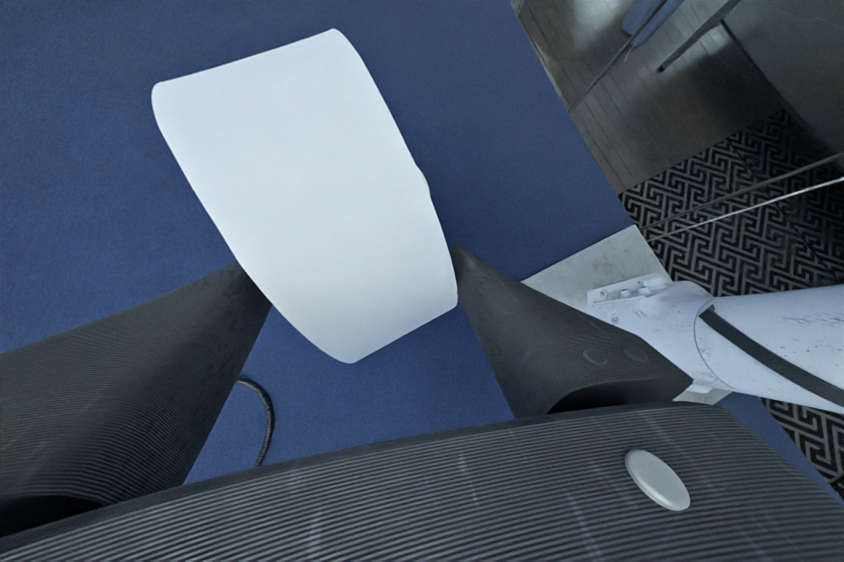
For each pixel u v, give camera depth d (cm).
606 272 46.6
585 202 50.1
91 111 37.8
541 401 5.8
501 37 54.2
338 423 35.2
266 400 33.7
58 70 38.2
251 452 33.0
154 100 7.8
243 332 7.4
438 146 46.8
